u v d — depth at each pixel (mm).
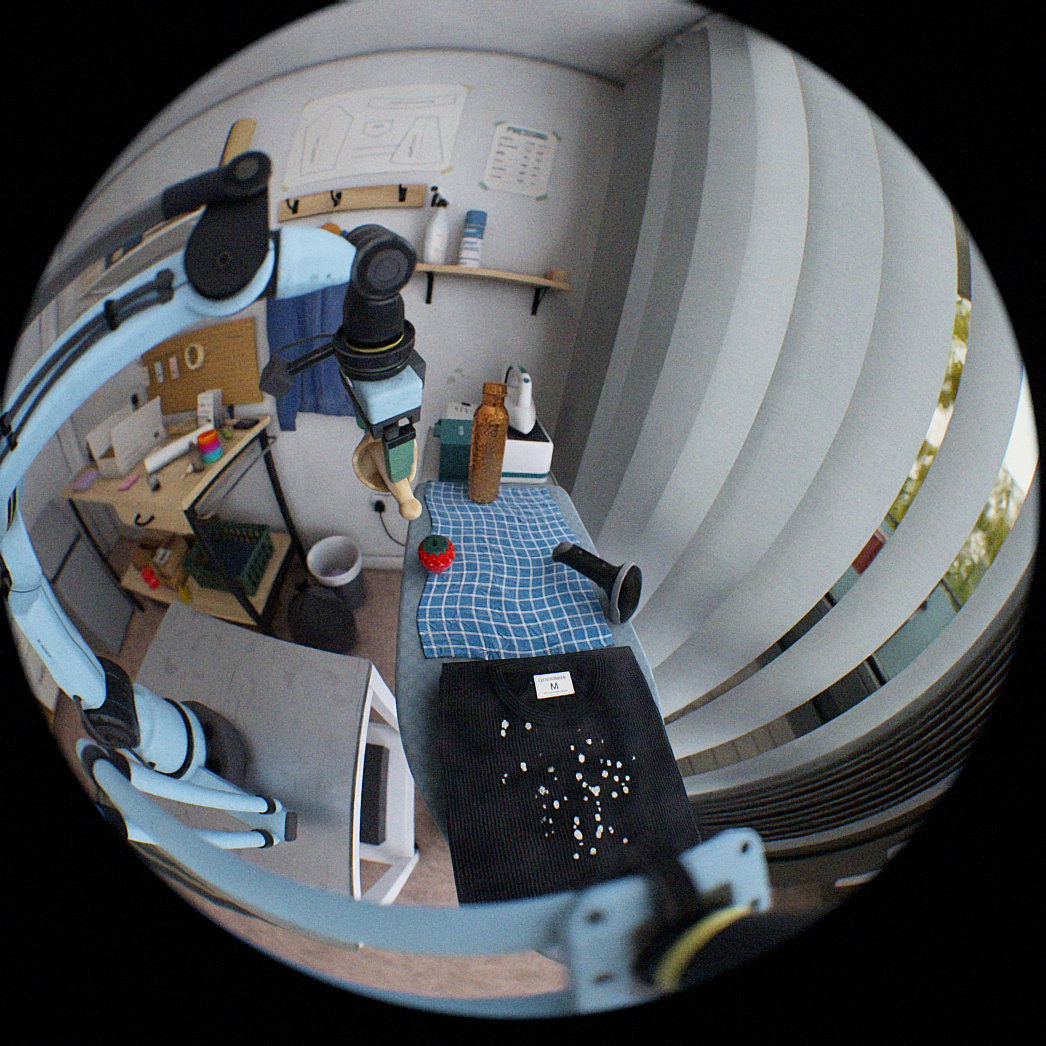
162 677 189
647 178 431
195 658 257
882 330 107
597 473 746
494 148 514
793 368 243
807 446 265
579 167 583
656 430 539
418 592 453
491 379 1032
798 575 260
